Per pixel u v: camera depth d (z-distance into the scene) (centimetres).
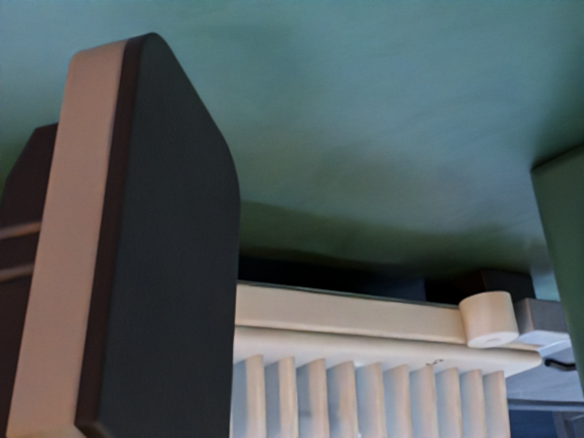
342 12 23.2
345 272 38.5
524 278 41.7
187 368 9.3
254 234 34.0
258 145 28.4
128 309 8.5
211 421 9.6
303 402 35.4
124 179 8.8
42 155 9.9
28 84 23.9
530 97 28.2
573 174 31.0
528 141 30.7
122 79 9.5
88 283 8.4
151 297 8.9
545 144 31.1
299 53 24.5
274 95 26.1
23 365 8.1
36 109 24.9
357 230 35.0
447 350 37.7
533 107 28.8
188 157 10.2
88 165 9.1
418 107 27.8
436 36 24.7
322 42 24.2
